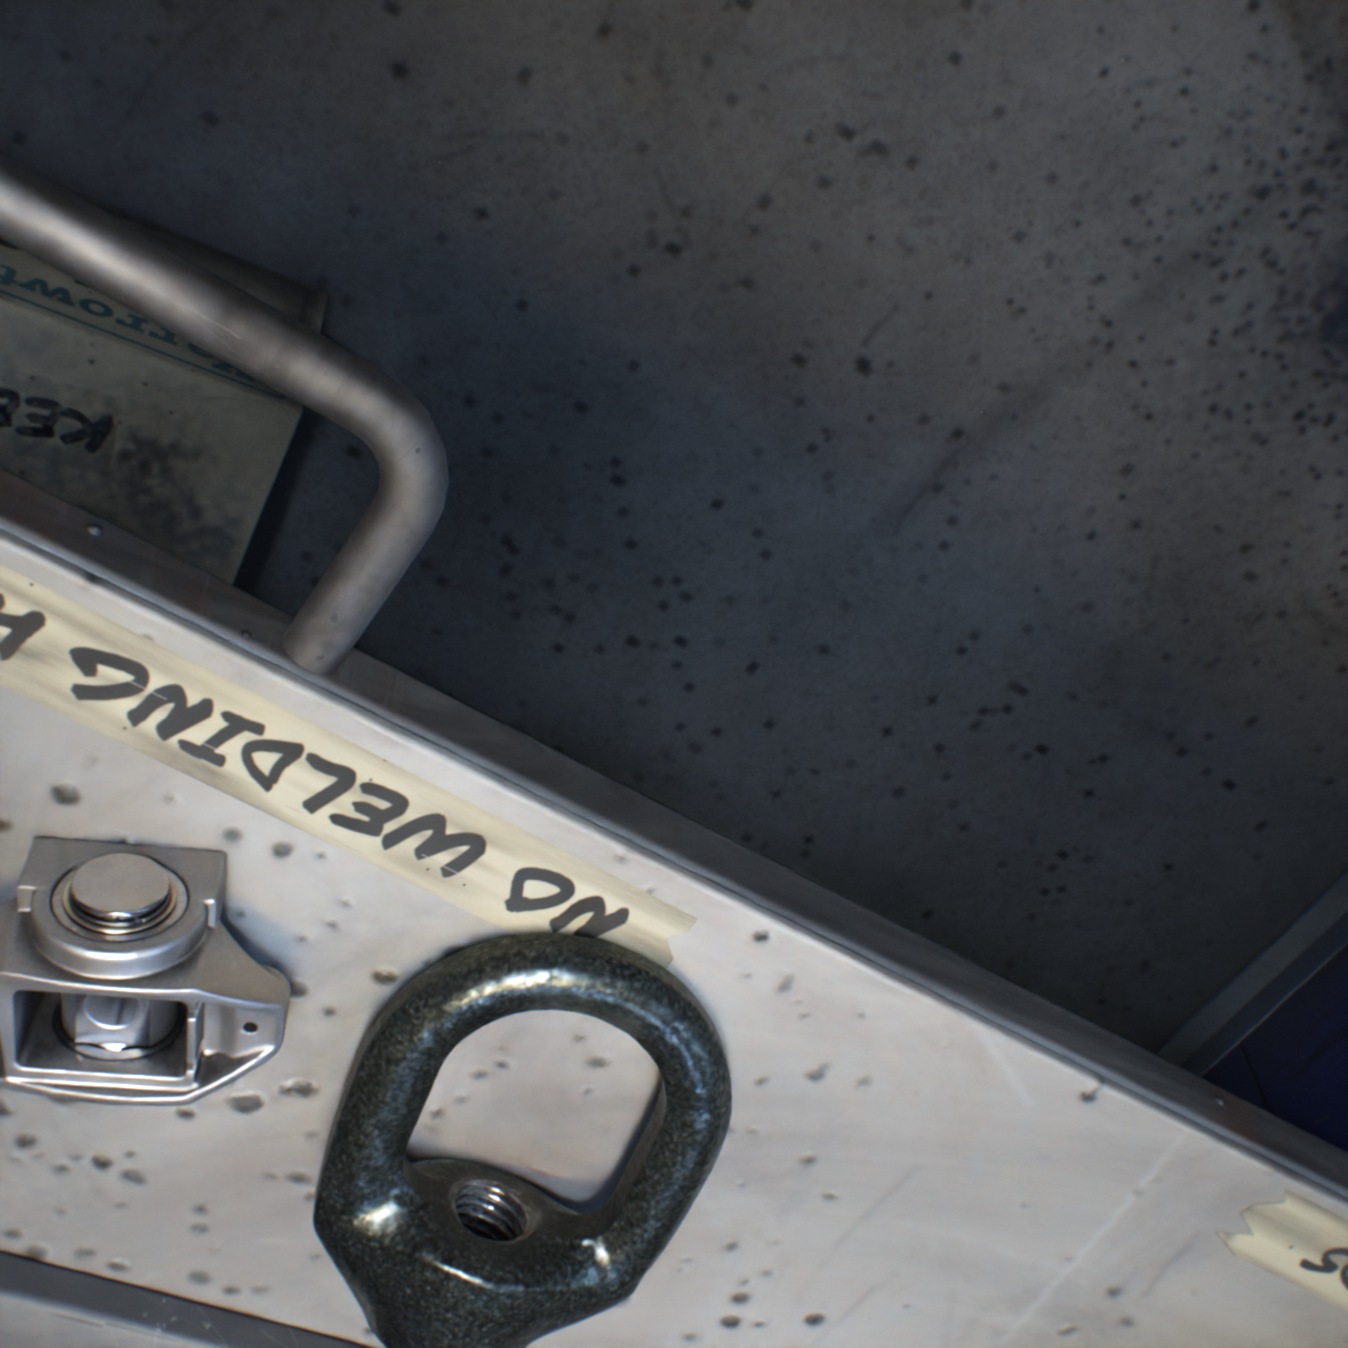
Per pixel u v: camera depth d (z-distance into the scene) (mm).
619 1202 342
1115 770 1460
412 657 1372
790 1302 382
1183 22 1159
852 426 1292
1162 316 1261
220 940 305
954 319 1254
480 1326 332
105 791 307
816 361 1265
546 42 1145
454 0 1129
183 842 313
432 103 1160
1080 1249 379
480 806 312
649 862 321
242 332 272
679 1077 327
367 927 325
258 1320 375
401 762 307
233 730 301
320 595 298
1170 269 1244
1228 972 1578
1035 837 1491
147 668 294
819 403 1282
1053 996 1582
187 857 311
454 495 1304
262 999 301
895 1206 369
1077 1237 377
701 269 1226
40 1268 362
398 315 1232
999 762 1450
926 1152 362
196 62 1140
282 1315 376
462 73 1152
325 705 300
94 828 311
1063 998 1584
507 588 1345
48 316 1042
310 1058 340
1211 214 1225
